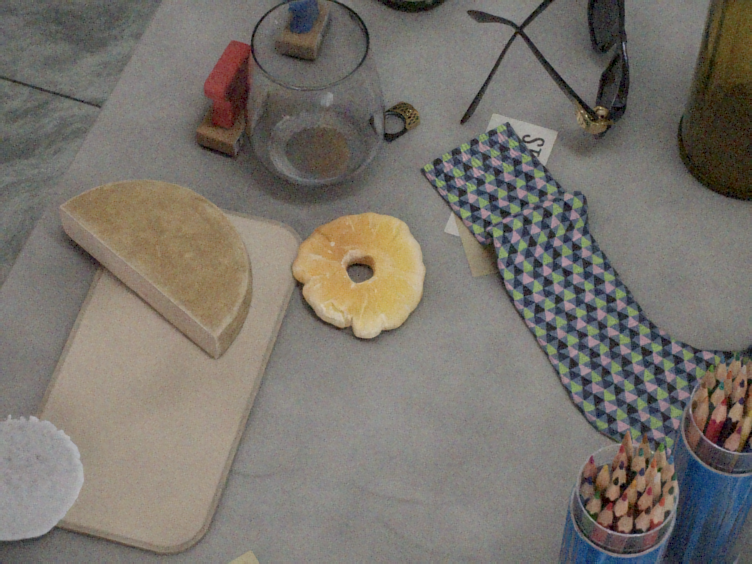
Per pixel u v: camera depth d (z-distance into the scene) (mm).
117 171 1151
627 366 1065
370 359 1074
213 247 1080
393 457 1038
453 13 1218
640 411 1049
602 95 1167
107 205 1096
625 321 1082
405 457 1038
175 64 1198
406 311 1080
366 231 1106
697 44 1200
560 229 1105
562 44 1202
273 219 1129
